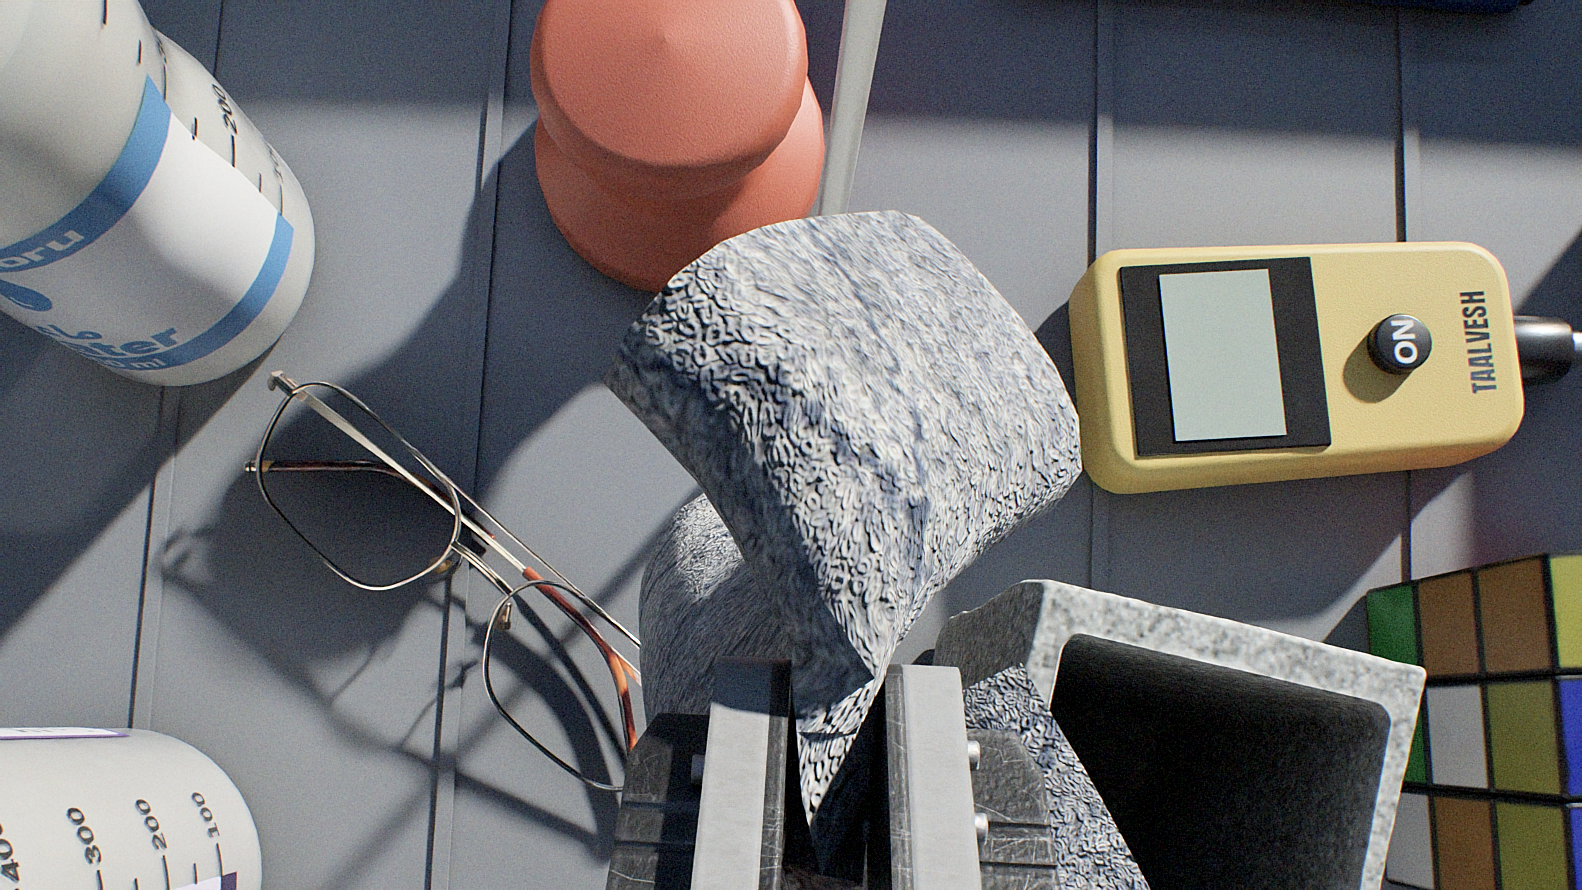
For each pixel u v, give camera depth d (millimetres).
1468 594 259
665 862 99
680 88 264
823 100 323
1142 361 290
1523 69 316
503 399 318
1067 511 310
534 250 322
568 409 317
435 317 321
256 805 311
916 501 107
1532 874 238
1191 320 290
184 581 317
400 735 311
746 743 103
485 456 317
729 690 107
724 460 104
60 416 323
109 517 320
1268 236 315
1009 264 317
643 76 264
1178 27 321
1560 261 311
